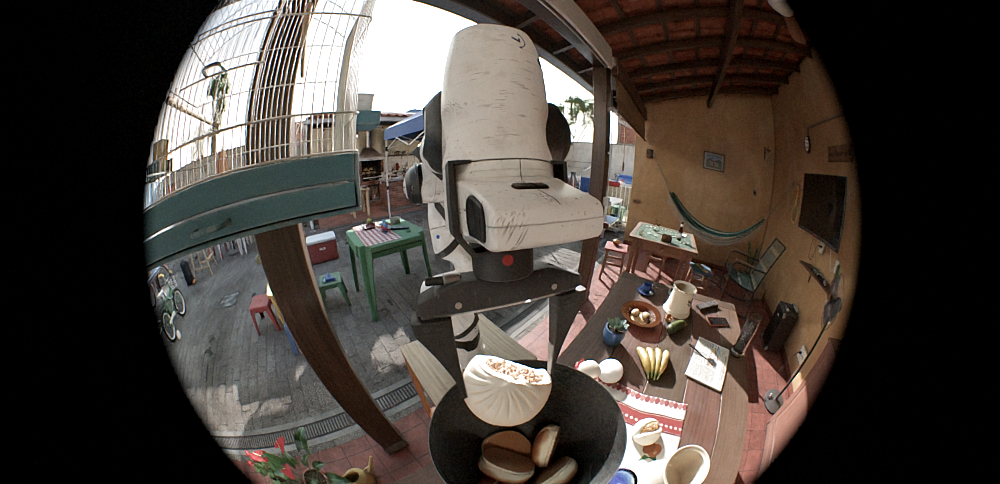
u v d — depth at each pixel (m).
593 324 0.922
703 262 2.926
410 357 0.737
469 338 0.698
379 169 7.194
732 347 0.532
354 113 0.178
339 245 3.448
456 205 0.136
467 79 0.130
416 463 0.662
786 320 0.688
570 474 0.199
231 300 1.236
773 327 0.858
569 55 1.833
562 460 0.248
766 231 1.890
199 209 0.059
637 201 3.682
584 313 2.105
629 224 3.893
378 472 0.524
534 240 0.098
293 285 0.399
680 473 0.163
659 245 1.979
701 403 0.380
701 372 0.504
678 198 3.142
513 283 0.179
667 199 3.293
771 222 1.733
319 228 4.232
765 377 0.581
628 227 3.916
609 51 1.440
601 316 0.974
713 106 2.262
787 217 1.224
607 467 0.162
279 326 1.286
